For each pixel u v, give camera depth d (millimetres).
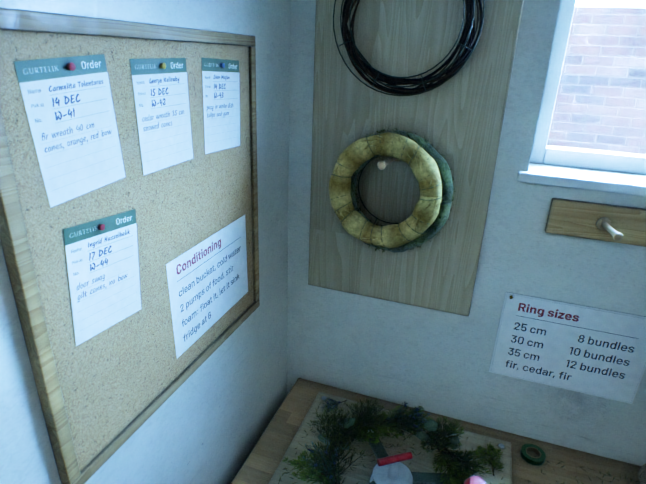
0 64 446
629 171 1037
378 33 1003
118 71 592
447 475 1028
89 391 631
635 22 3397
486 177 1029
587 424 1168
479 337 1188
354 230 1015
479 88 972
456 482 1006
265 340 1243
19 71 465
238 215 960
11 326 518
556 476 1116
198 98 765
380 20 992
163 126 691
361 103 1067
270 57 1014
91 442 650
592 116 3702
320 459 1053
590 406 1148
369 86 971
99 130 577
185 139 748
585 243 1023
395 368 1308
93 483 686
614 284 1031
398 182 1101
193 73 741
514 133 997
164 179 714
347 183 1005
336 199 1012
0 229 481
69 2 523
